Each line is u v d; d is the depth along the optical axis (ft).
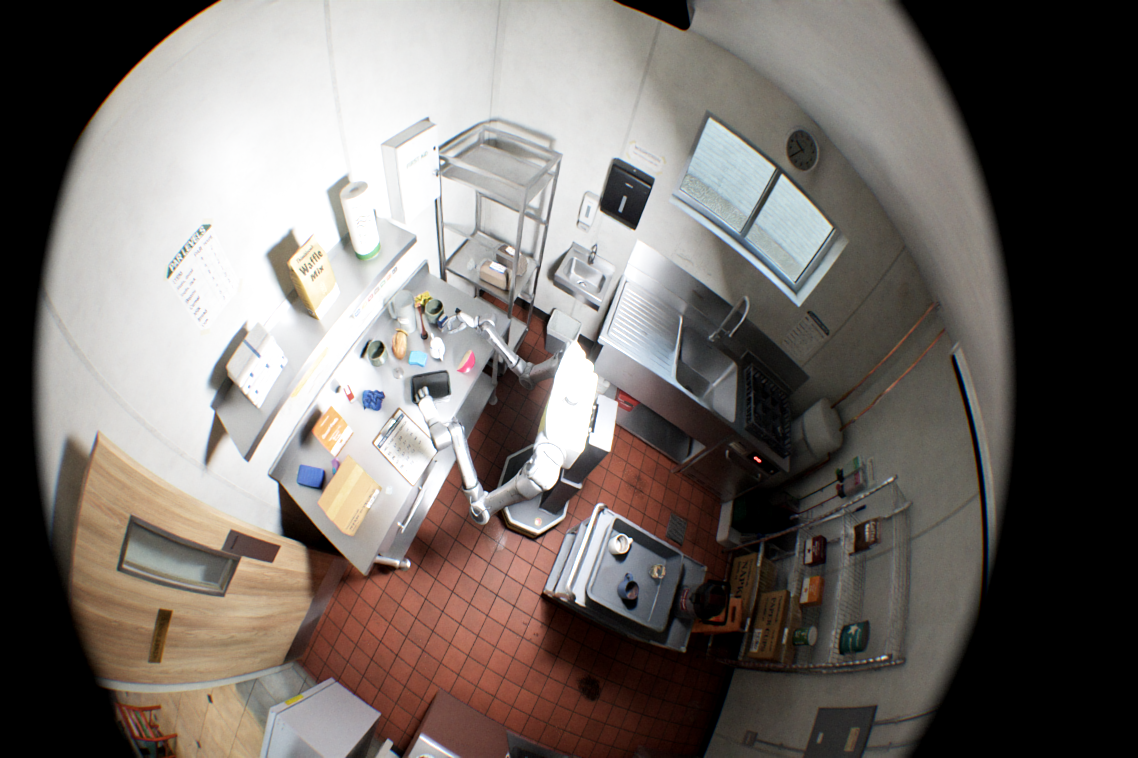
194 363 2.125
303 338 3.241
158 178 0.933
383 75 2.987
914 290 2.475
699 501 8.258
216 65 0.935
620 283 7.309
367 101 3.029
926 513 1.749
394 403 5.166
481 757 3.297
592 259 7.496
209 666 1.904
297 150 2.484
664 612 4.043
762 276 5.364
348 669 5.141
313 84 2.164
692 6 1.264
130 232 0.808
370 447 4.764
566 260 7.499
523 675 5.827
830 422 5.151
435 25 3.129
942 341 1.858
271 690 4.182
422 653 5.723
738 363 6.892
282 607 3.890
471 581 6.660
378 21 2.332
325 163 2.978
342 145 3.072
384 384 5.288
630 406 8.222
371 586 6.174
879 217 2.589
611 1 3.319
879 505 3.326
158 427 1.689
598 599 4.010
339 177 3.314
